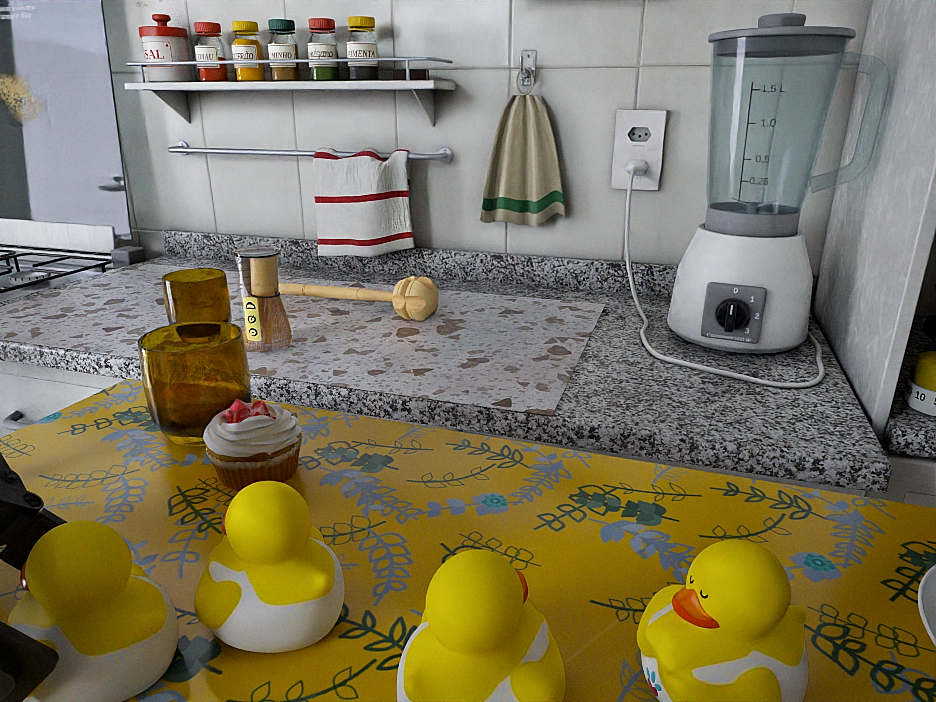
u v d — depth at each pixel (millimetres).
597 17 996
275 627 318
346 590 375
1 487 327
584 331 915
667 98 1005
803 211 1001
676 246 1074
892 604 366
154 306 1021
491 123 1097
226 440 453
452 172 1146
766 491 472
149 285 1138
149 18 1222
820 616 357
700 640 284
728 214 807
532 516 443
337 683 315
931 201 591
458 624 263
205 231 1345
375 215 1134
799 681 282
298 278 1185
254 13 1157
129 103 1297
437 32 1074
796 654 288
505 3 1028
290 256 1280
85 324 938
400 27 1089
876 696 309
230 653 332
